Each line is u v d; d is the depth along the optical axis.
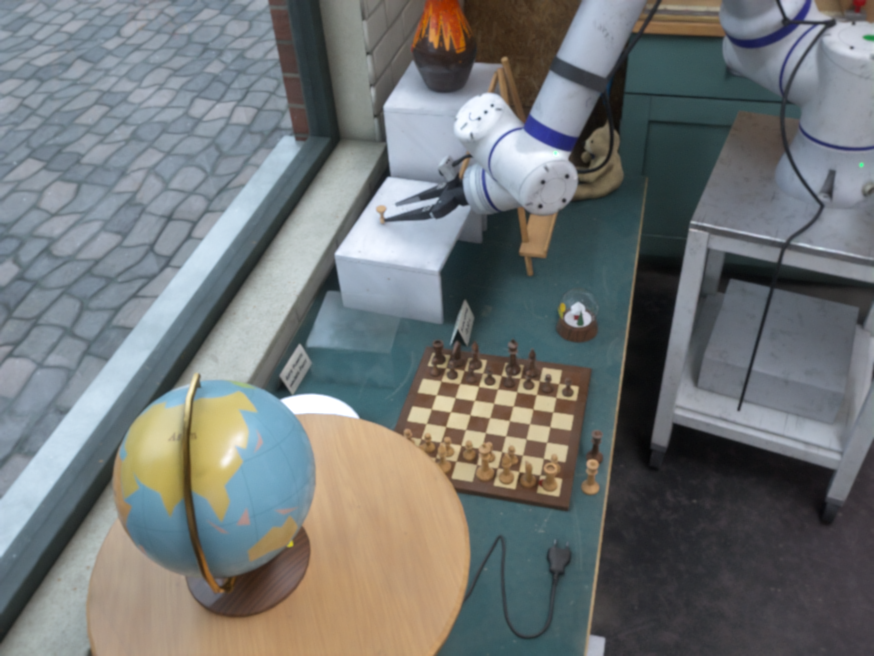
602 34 1.193
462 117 1.398
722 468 1.993
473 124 1.373
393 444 1.063
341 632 0.874
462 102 1.760
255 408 0.797
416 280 1.625
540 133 1.271
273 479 0.773
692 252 1.570
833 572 1.772
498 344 1.629
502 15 2.760
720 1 2.063
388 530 0.966
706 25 1.992
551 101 1.250
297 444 0.811
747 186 1.608
